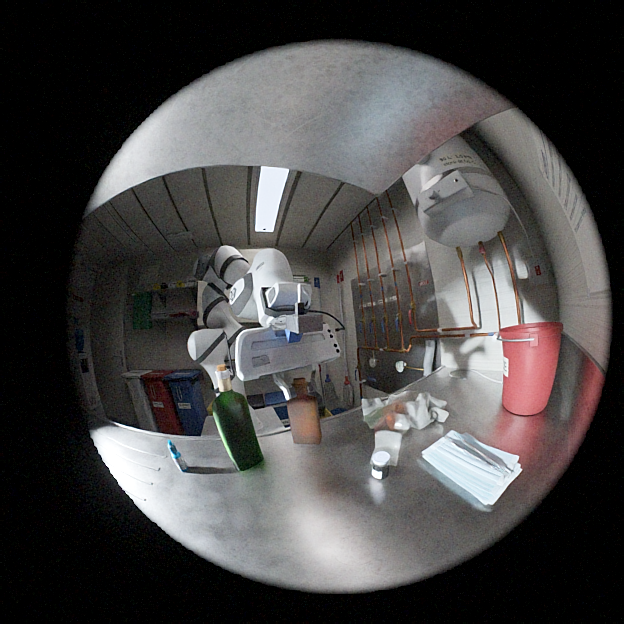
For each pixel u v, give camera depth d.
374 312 1.254
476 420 0.253
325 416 1.462
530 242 0.288
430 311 0.811
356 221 1.360
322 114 0.056
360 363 1.390
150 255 0.920
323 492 0.164
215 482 0.134
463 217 0.329
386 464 0.185
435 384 0.543
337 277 1.660
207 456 0.197
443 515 0.070
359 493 0.158
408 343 0.964
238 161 0.082
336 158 0.103
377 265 1.187
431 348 0.762
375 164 0.111
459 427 0.258
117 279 0.569
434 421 0.318
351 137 0.080
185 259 1.168
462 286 0.633
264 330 0.247
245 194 0.810
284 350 0.261
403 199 0.866
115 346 0.531
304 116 0.056
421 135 0.068
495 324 0.492
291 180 0.795
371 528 0.085
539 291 0.291
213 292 0.518
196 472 0.136
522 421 0.153
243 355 0.215
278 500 0.137
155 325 0.963
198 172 0.464
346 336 1.678
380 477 0.180
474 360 0.582
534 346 0.163
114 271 0.525
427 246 0.784
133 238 0.543
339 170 0.119
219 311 0.488
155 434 0.167
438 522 0.062
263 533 0.063
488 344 0.522
